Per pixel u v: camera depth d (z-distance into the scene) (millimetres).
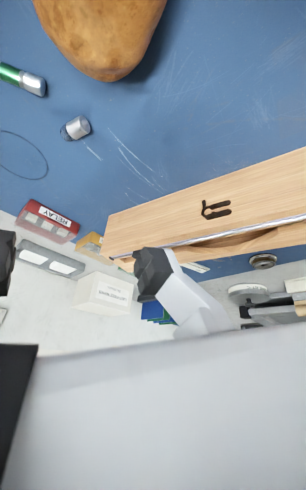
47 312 542
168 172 241
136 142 211
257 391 52
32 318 513
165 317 637
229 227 208
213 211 216
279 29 134
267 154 210
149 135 204
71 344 560
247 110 177
